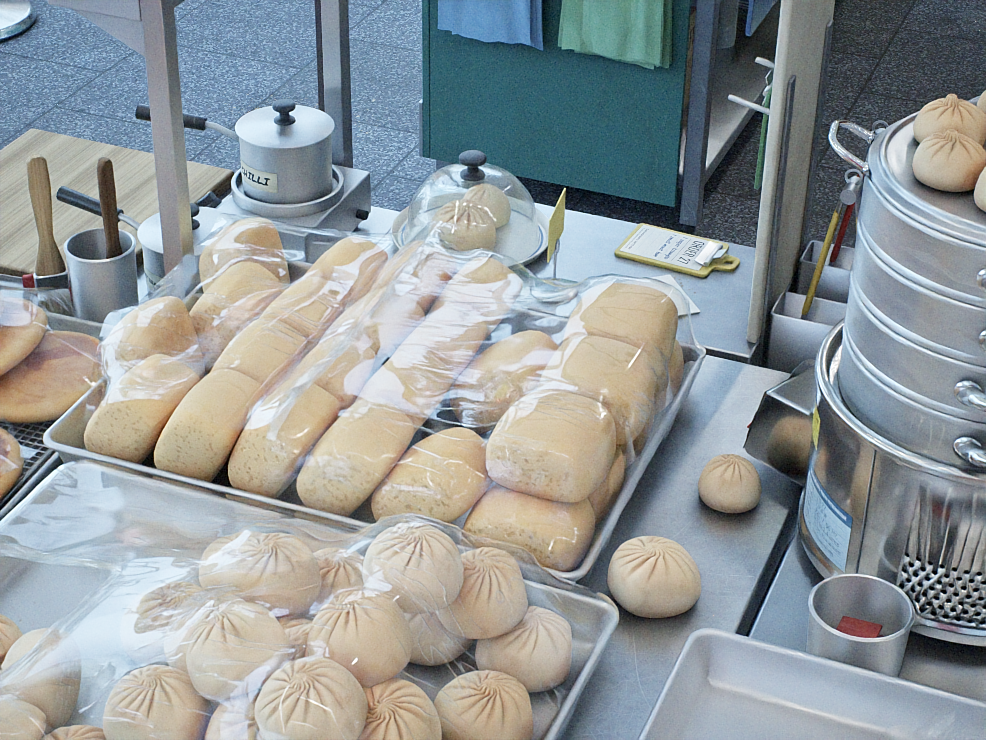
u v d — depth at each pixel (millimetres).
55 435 1820
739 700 1567
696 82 3504
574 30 3488
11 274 2249
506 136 3706
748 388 1967
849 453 1608
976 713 1509
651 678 1592
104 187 2064
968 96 4254
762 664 1566
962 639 1613
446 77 3691
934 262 1477
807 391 1782
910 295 1508
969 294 1470
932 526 1569
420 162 3943
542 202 3801
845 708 1548
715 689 1578
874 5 4699
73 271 2110
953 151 1487
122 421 1771
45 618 1642
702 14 3432
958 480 1531
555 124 3650
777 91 1880
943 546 1574
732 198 3827
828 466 1647
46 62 4341
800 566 1721
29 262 2252
